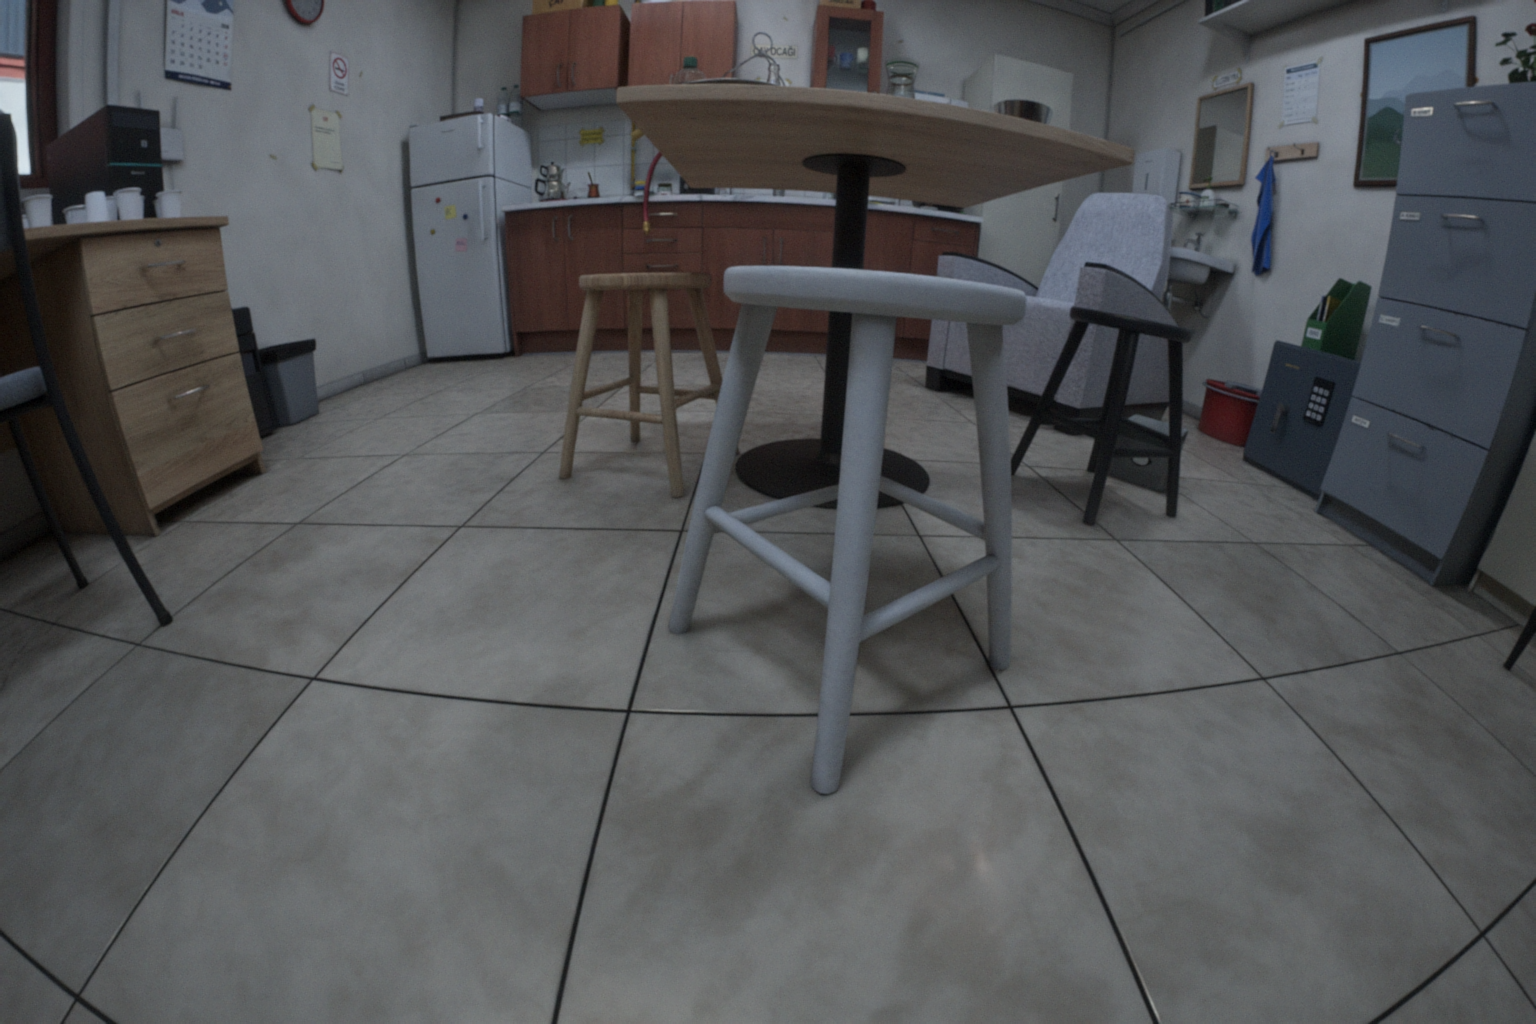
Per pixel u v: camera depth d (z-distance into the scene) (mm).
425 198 2381
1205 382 2139
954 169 915
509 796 444
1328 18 1092
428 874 356
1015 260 2859
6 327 497
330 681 539
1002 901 377
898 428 1677
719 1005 302
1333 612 772
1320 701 563
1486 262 617
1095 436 1063
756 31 2579
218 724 433
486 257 2583
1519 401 632
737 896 382
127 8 540
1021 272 2893
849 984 320
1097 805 458
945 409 1981
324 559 789
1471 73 641
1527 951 177
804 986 318
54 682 387
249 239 1422
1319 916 305
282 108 1367
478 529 926
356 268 2133
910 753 528
